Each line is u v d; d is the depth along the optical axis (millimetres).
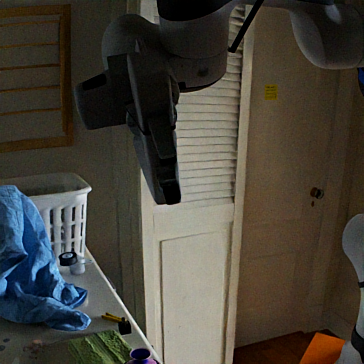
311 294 2724
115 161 1654
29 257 1176
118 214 1757
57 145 1534
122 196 1725
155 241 1717
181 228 1750
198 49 510
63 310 1071
